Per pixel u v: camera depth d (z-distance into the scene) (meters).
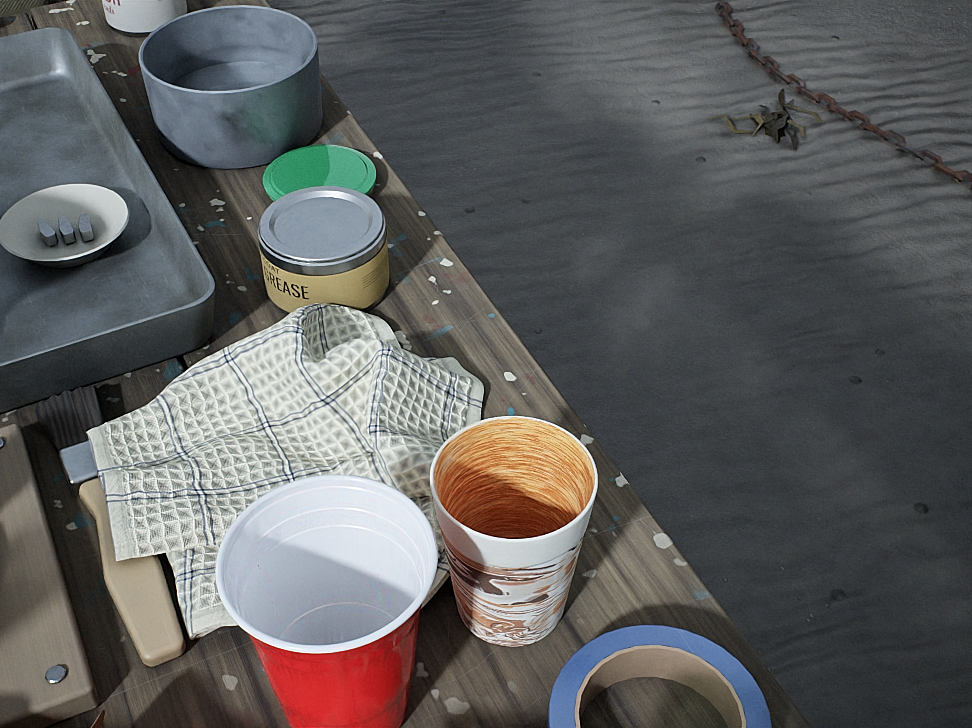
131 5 1.074
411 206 0.911
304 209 0.821
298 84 0.924
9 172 0.936
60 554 0.674
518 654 0.628
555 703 0.579
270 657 0.521
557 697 0.581
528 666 0.623
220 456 0.701
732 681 0.588
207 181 0.934
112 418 0.751
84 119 0.991
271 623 0.581
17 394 0.743
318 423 0.727
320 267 0.780
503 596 0.593
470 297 0.834
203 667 0.622
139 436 0.721
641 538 0.683
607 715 0.602
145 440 0.721
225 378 0.749
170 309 0.819
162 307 0.821
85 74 0.987
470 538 0.562
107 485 0.664
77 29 1.108
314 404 0.723
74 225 0.882
